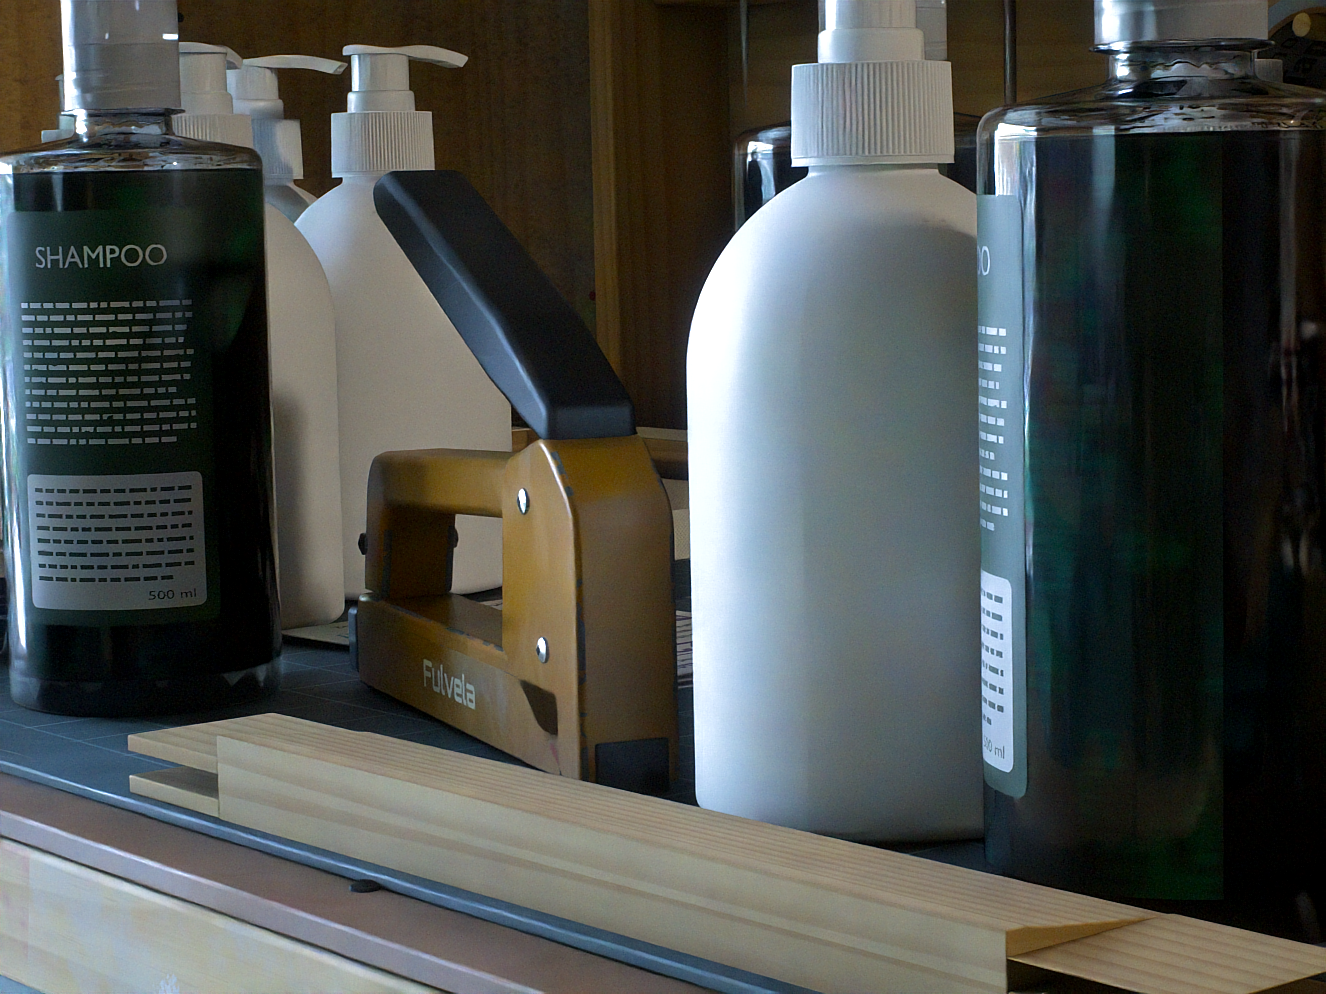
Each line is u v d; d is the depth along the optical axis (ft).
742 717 1.940
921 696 1.895
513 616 2.186
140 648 2.437
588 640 2.069
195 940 1.917
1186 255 1.581
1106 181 1.591
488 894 1.804
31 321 2.426
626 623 2.079
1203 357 1.586
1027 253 1.631
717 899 1.635
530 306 2.217
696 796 2.022
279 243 2.874
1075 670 1.632
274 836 1.985
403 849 1.872
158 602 2.436
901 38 1.945
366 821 1.902
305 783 1.955
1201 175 1.575
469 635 2.300
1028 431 1.642
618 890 1.703
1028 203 1.627
